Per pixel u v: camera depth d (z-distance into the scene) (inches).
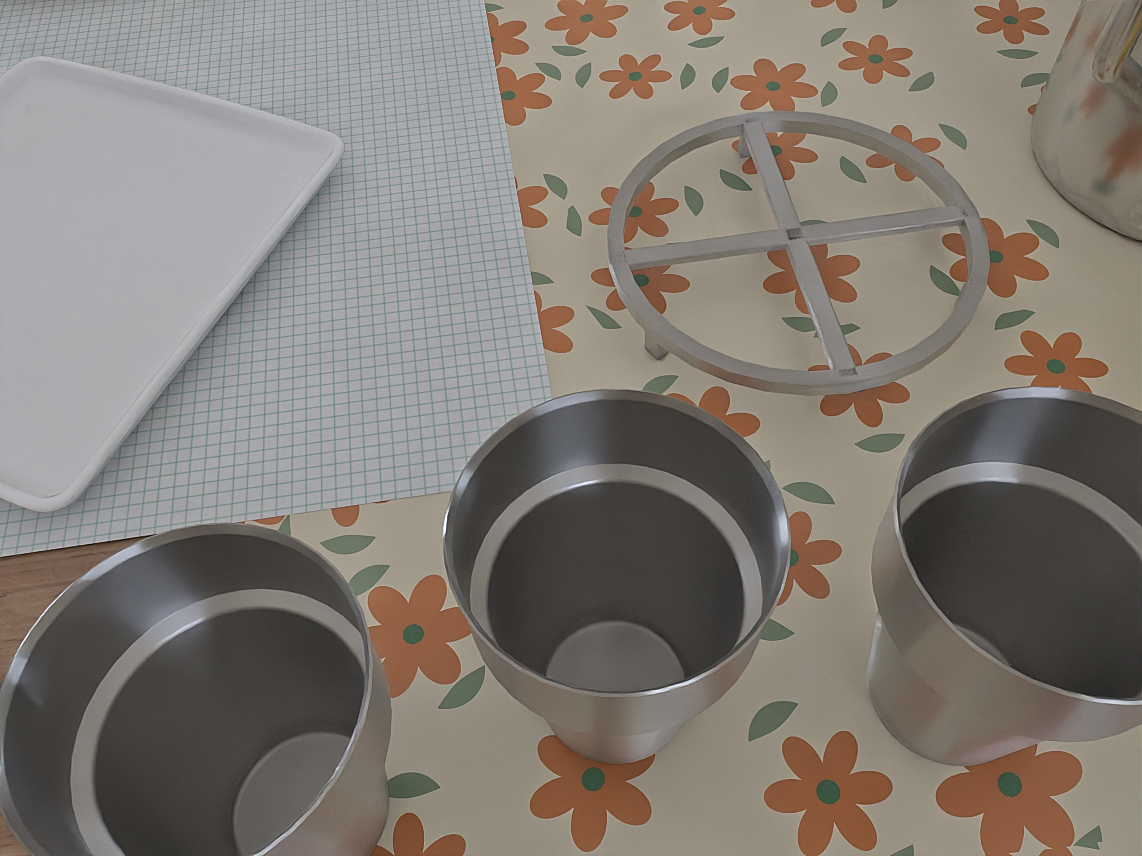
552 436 9.54
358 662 9.15
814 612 12.11
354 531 12.96
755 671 11.73
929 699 9.45
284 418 13.99
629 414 9.44
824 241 14.65
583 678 11.73
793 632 11.98
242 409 14.10
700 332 14.60
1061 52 15.44
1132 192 14.63
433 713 11.59
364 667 9.10
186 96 17.07
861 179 16.24
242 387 14.32
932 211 14.80
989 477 9.96
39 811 7.79
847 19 18.59
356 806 8.12
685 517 10.14
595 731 8.54
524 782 11.12
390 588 12.50
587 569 11.23
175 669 9.61
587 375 14.24
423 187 16.48
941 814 10.78
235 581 9.35
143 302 14.89
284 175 16.31
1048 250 15.23
